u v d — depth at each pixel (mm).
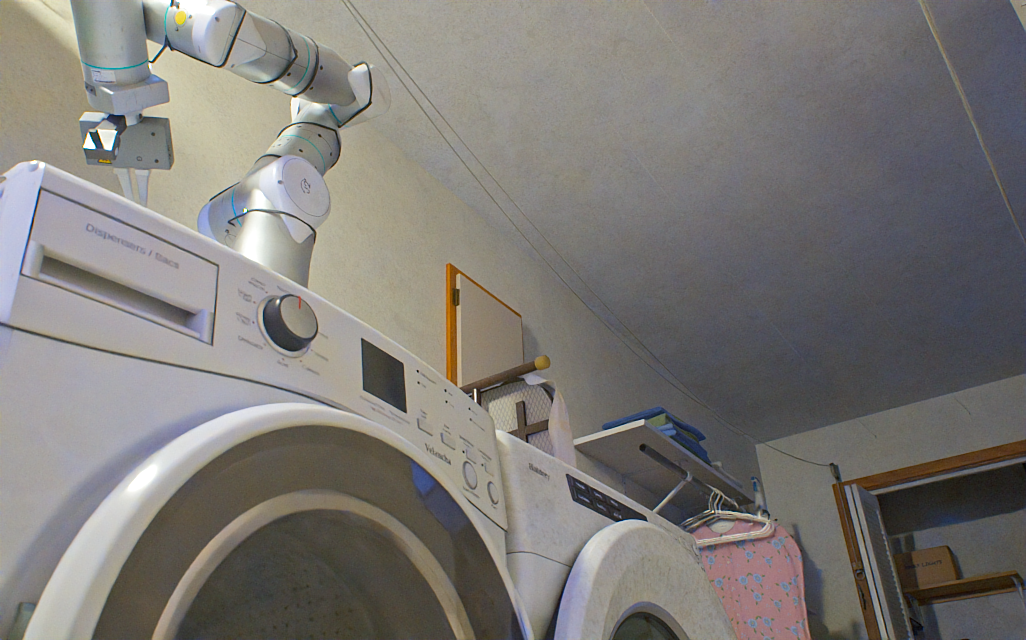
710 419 4674
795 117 2843
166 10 1320
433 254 2864
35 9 1846
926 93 2772
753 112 2816
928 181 3148
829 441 4963
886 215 3313
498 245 3270
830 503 4821
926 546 5236
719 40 2557
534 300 3374
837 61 2643
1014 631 4812
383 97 1680
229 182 2169
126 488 631
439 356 2700
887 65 2664
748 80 2696
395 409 982
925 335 4129
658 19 2484
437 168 2993
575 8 2441
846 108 2816
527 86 2685
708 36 2543
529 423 2154
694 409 4512
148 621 616
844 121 2867
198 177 2086
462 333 2788
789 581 3318
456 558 929
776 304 3840
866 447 4831
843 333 4084
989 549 5040
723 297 3774
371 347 988
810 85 2724
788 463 5049
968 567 5064
